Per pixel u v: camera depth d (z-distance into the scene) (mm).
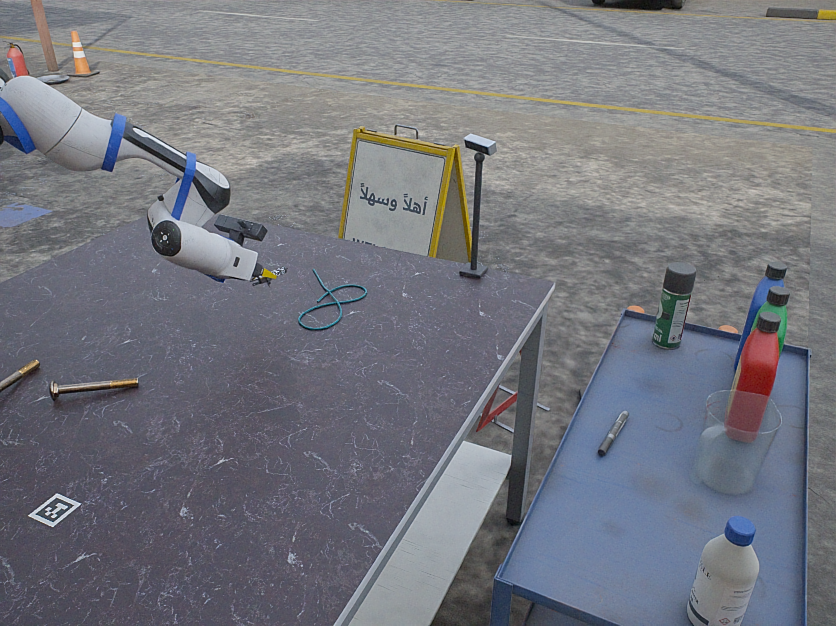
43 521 1137
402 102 7141
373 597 1740
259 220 4435
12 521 1137
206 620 981
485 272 1918
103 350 1571
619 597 1051
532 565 1101
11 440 1307
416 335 1633
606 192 4910
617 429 1367
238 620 981
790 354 1627
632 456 1321
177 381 1470
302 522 1136
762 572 1094
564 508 1205
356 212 3101
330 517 1145
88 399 1416
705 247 4119
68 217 4458
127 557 1074
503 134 6155
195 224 1447
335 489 1200
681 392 1496
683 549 1131
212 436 1318
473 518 1965
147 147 1339
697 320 3389
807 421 1387
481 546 2183
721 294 3618
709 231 4325
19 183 4987
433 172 2867
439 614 1972
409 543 1887
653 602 1045
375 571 1111
